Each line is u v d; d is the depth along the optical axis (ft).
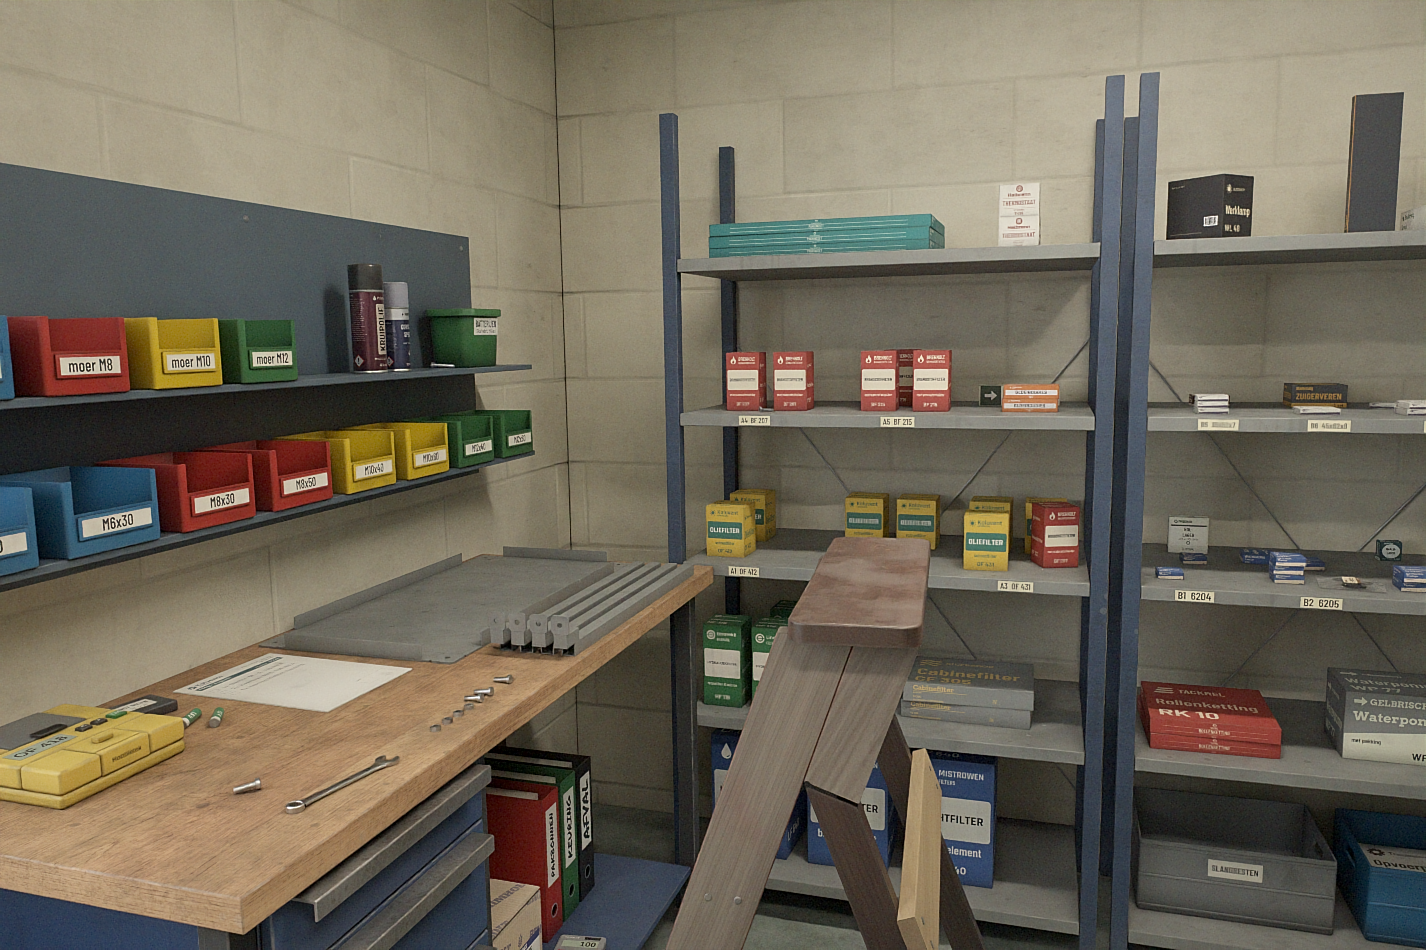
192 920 3.486
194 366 5.042
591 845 8.026
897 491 9.444
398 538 7.696
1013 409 7.798
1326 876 7.513
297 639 6.123
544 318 9.836
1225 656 8.783
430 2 7.923
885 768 4.973
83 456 5.106
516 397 9.355
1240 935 7.580
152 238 5.467
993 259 7.363
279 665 5.838
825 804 3.687
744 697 8.684
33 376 4.324
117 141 5.304
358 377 6.296
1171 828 8.729
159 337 5.318
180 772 4.419
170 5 5.600
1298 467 8.436
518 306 9.349
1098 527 7.371
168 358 4.892
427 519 8.052
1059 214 8.738
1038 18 8.597
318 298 6.719
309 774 4.377
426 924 4.585
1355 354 8.214
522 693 5.332
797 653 3.668
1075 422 7.335
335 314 6.883
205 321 5.219
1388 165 7.243
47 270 4.899
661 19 9.552
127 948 3.877
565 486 10.356
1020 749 7.741
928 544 4.800
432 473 7.046
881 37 8.991
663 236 8.067
